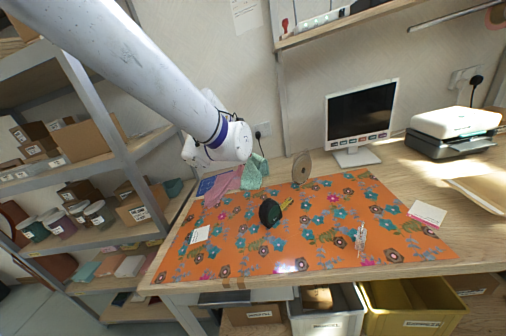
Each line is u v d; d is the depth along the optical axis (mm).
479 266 363
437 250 398
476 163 581
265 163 857
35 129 953
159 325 1280
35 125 955
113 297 1448
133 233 819
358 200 585
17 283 2107
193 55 835
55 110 1024
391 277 403
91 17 179
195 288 496
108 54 201
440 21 613
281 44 590
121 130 833
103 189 1283
